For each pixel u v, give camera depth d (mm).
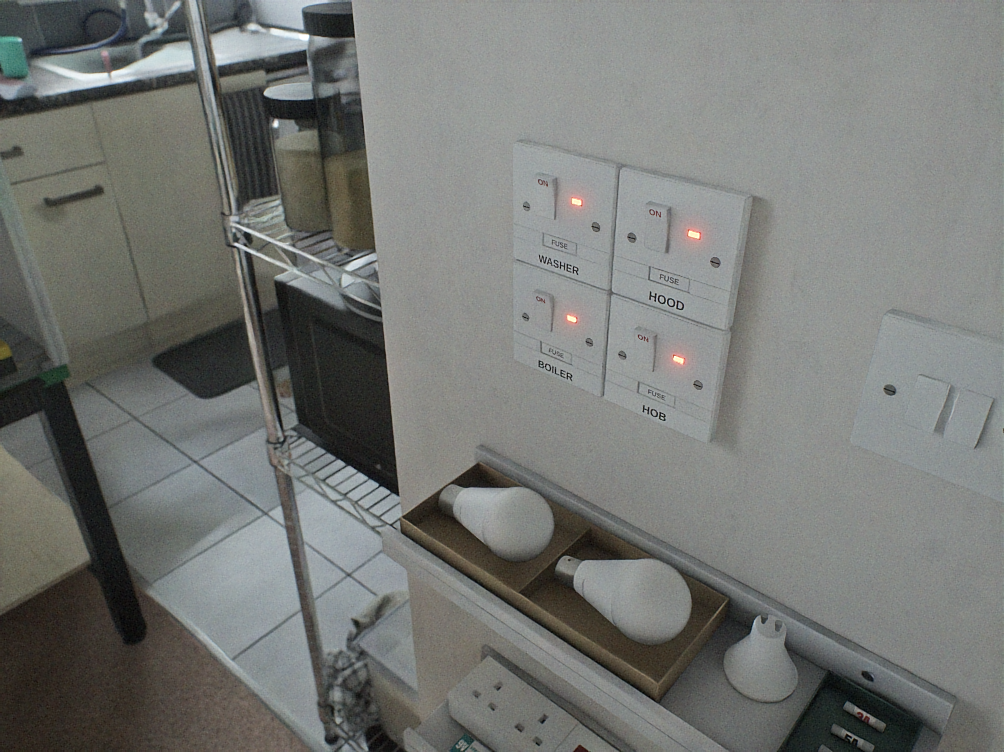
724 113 468
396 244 715
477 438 752
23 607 1888
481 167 611
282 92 929
